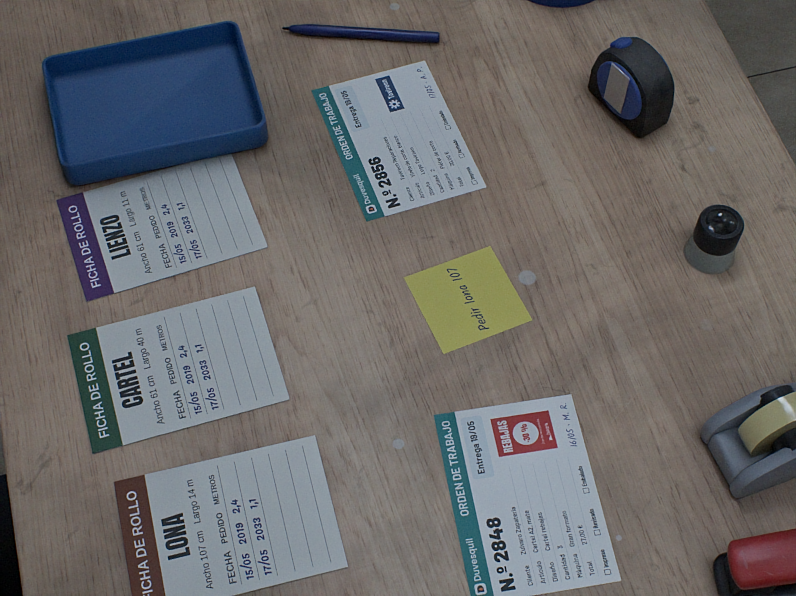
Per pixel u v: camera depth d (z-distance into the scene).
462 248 1.022
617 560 0.889
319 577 0.882
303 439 0.934
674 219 1.038
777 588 0.871
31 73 1.113
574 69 1.120
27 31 1.139
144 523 0.900
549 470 0.923
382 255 1.018
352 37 1.133
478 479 0.919
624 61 1.037
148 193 1.047
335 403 0.950
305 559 0.887
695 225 1.035
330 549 0.891
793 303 0.997
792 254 1.021
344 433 0.938
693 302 0.997
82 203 1.041
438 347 0.975
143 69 1.113
